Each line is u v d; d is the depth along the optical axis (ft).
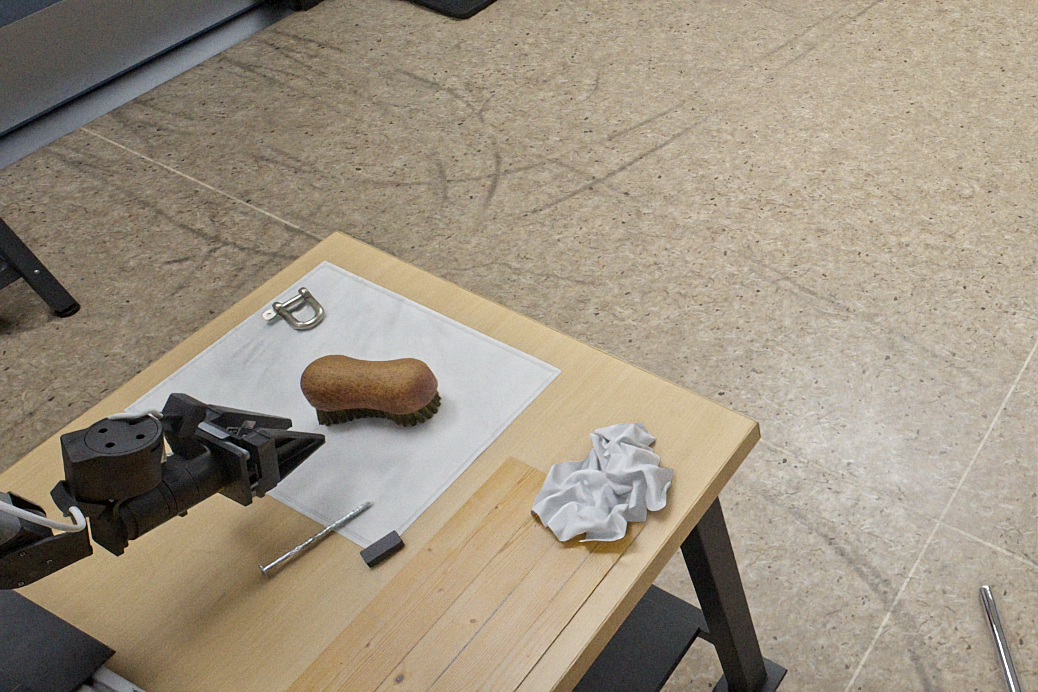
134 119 9.043
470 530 3.772
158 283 7.684
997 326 7.879
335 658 3.406
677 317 7.751
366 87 9.579
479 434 4.080
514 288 7.865
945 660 5.962
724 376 7.371
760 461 6.870
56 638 3.290
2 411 6.793
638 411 4.210
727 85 9.944
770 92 9.903
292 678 3.356
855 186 8.972
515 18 10.572
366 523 3.771
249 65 9.717
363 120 9.225
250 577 3.596
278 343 4.348
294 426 4.054
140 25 9.455
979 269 8.317
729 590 4.858
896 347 7.666
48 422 6.753
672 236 8.382
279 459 3.644
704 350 7.534
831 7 11.092
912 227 8.633
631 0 10.956
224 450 3.409
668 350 7.514
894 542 6.494
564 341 4.454
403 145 9.008
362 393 3.949
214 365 4.245
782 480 6.774
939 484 6.824
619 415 4.190
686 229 8.452
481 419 4.132
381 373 3.961
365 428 4.068
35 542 2.987
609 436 3.978
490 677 3.392
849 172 9.104
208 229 8.123
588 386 4.286
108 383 7.006
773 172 9.043
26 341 7.220
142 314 7.460
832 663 5.909
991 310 7.997
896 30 10.836
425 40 10.190
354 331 4.420
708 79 9.997
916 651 5.991
